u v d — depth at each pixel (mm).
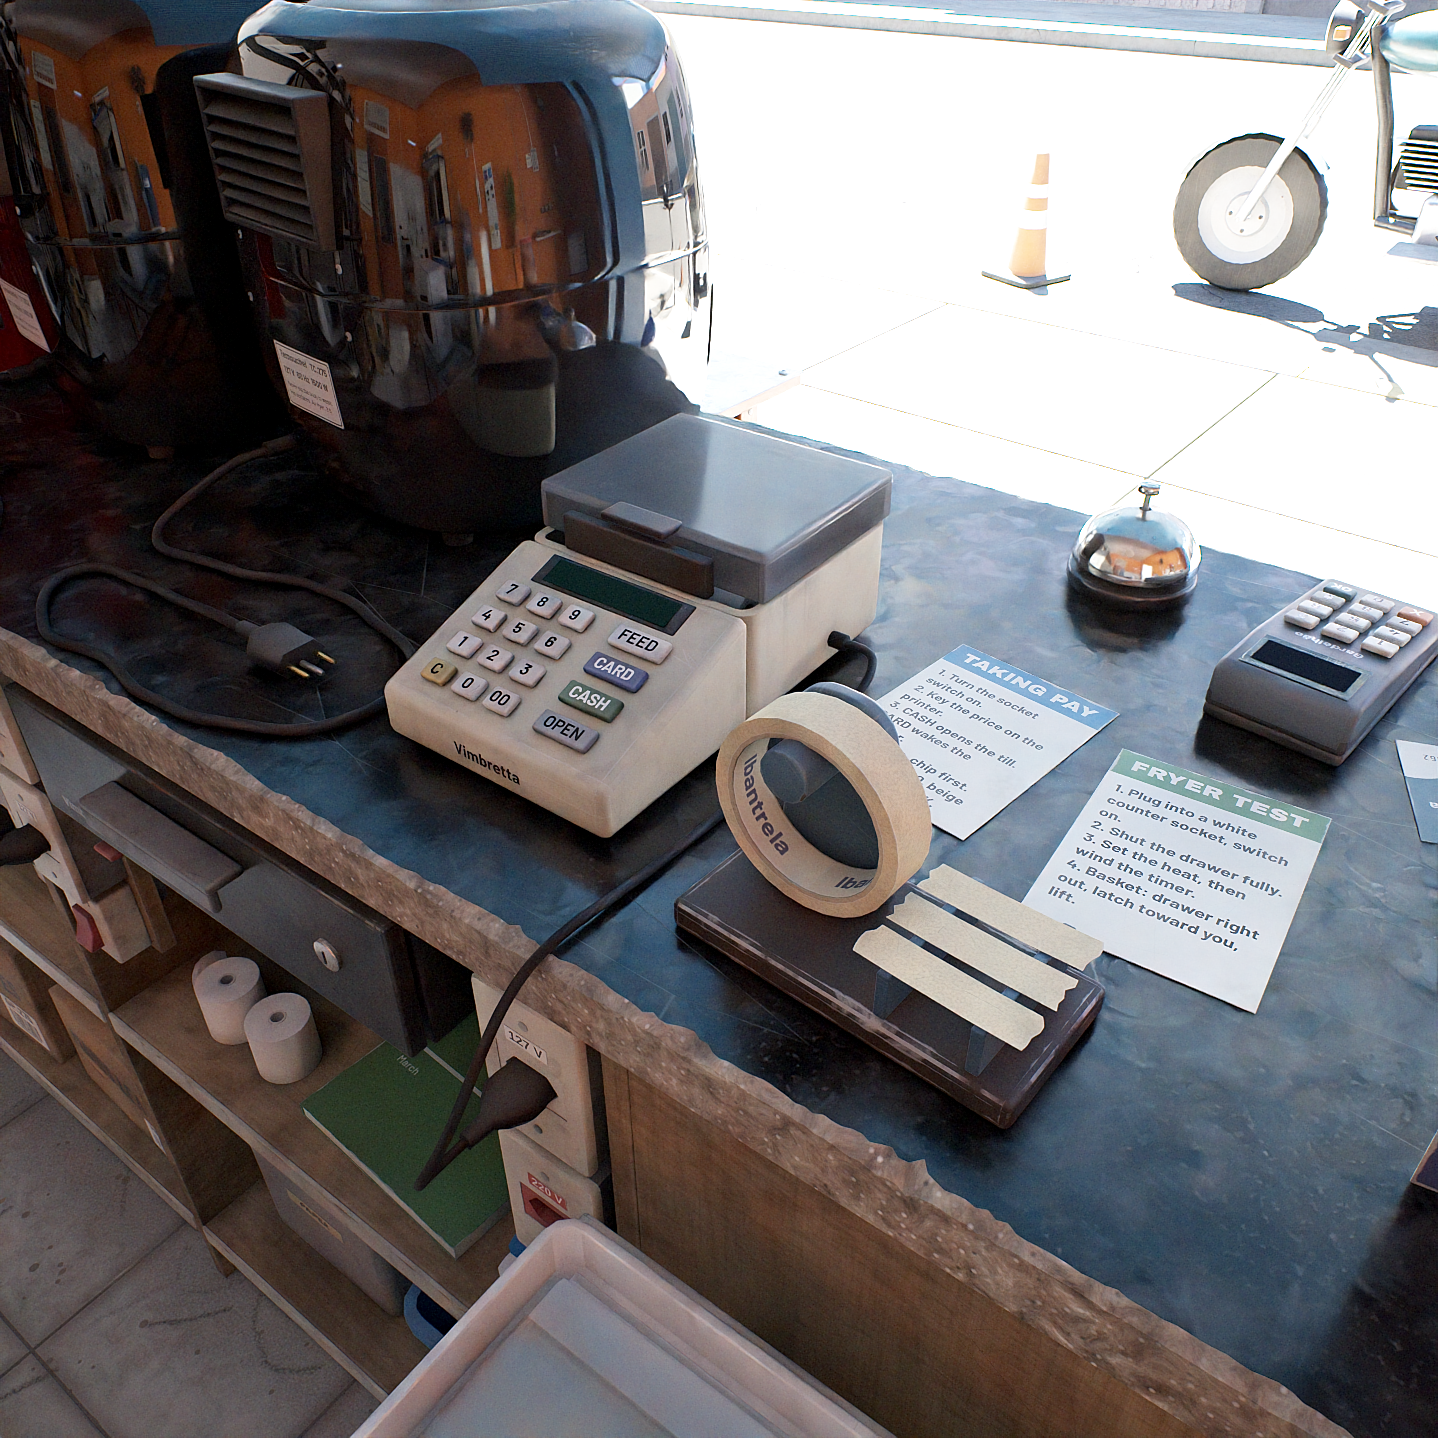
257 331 841
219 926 1245
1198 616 760
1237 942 532
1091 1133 454
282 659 699
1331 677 638
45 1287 1436
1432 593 2750
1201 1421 400
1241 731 661
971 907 495
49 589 788
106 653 722
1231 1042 489
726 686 621
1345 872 569
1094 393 3780
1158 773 630
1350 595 720
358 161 691
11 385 1112
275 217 749
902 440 3489
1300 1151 447
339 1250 1286
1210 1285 406
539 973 533
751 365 1825
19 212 857
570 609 637
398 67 671
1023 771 632
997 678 703
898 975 466
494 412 769
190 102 839
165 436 952
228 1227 1378
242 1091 1095
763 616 627
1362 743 651
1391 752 645
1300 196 4340
